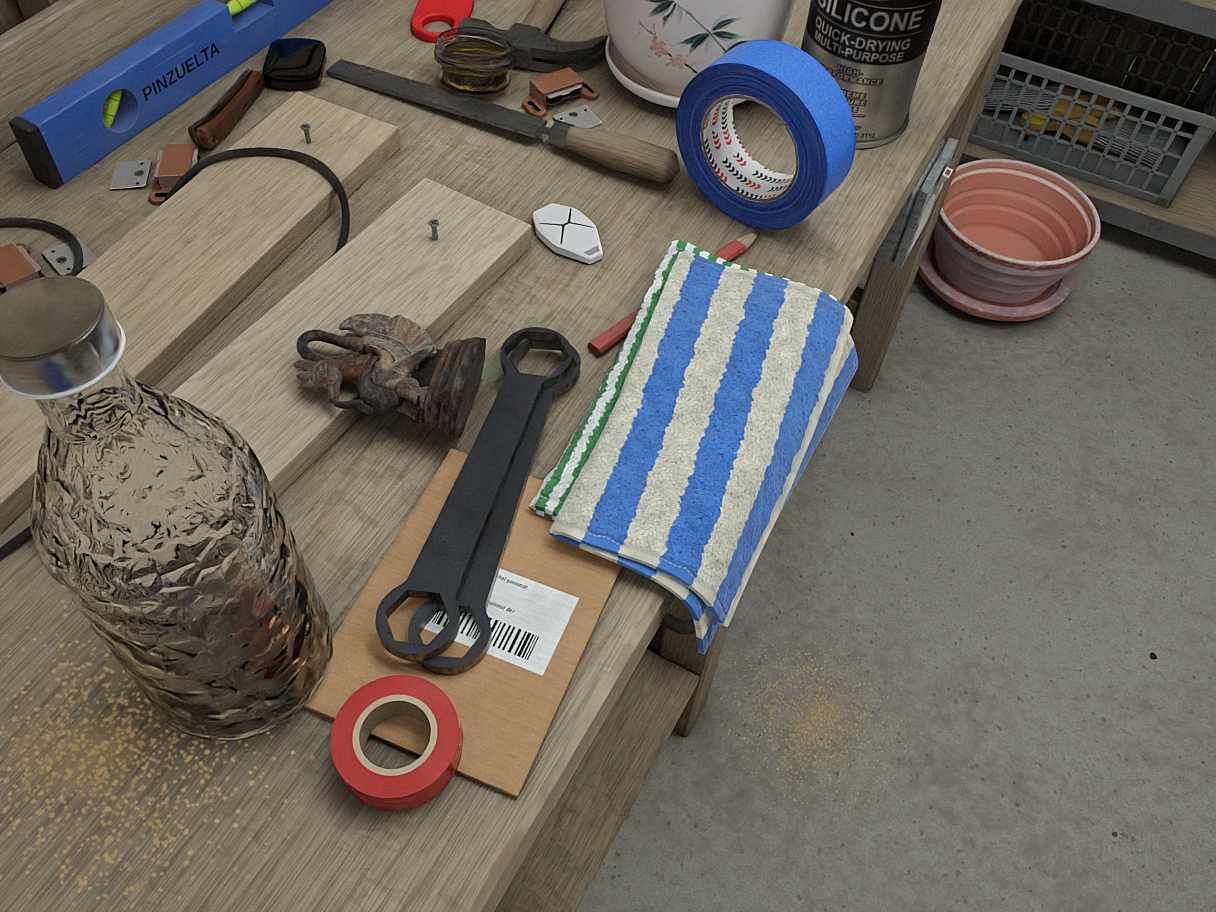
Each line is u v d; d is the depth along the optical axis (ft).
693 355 2.176
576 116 2.793
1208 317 6.619
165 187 2.544
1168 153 6.431
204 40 2.747
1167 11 5.768
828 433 5.943
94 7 2.695
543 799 1.695
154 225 2.389
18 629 1.837
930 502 5.673
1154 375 6.299
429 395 2.021
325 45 2.968
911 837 4.575
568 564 1.937
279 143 2.586
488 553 1.915
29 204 2.516
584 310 2.360
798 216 2.430
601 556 1.922
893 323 5.672
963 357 6.338
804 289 2.323
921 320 6.519
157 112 2.716
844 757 4.786
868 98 2.644
